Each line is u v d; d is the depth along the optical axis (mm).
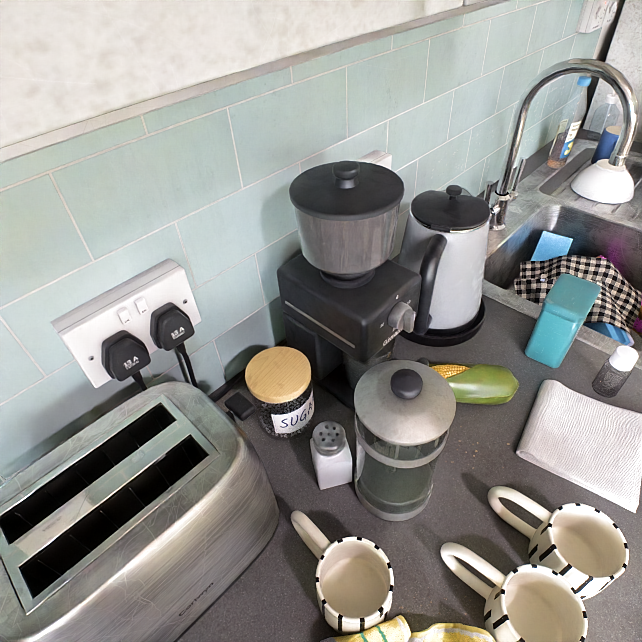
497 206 933
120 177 428
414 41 651
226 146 500
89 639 334
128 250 471
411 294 554
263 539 492
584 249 1054
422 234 637
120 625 354
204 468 392
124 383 551
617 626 437
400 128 728
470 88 832
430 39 676
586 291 640
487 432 612
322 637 448
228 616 466
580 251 1064
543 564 455
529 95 781
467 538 511
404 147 762
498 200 927
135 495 397
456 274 653
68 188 397
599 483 538
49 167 378
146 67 111
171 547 361
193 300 527
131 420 433
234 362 695
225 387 697
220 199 529
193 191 496
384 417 411
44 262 412
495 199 930
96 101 106
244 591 484
